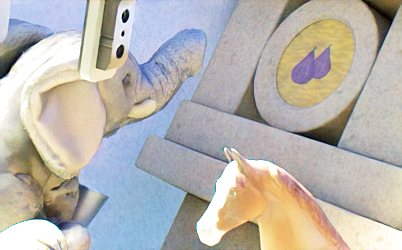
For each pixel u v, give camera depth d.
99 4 0.405
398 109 0.888
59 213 0.795
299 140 0.952
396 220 0.816
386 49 0.935
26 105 0.736
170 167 1.056
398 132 0.875
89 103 0.786
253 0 1.139
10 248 0.454
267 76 1.055
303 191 0.510
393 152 0.869
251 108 1.083
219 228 0.504
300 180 0.925
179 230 1.058
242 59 1.103
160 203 1.175
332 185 0.891
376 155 0.883
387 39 0.940
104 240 1.141
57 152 0.749
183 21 1.165
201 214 1.042
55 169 0.751
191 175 1.021
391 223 0.819
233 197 0.502
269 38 1.087
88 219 0.957
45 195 0.784
